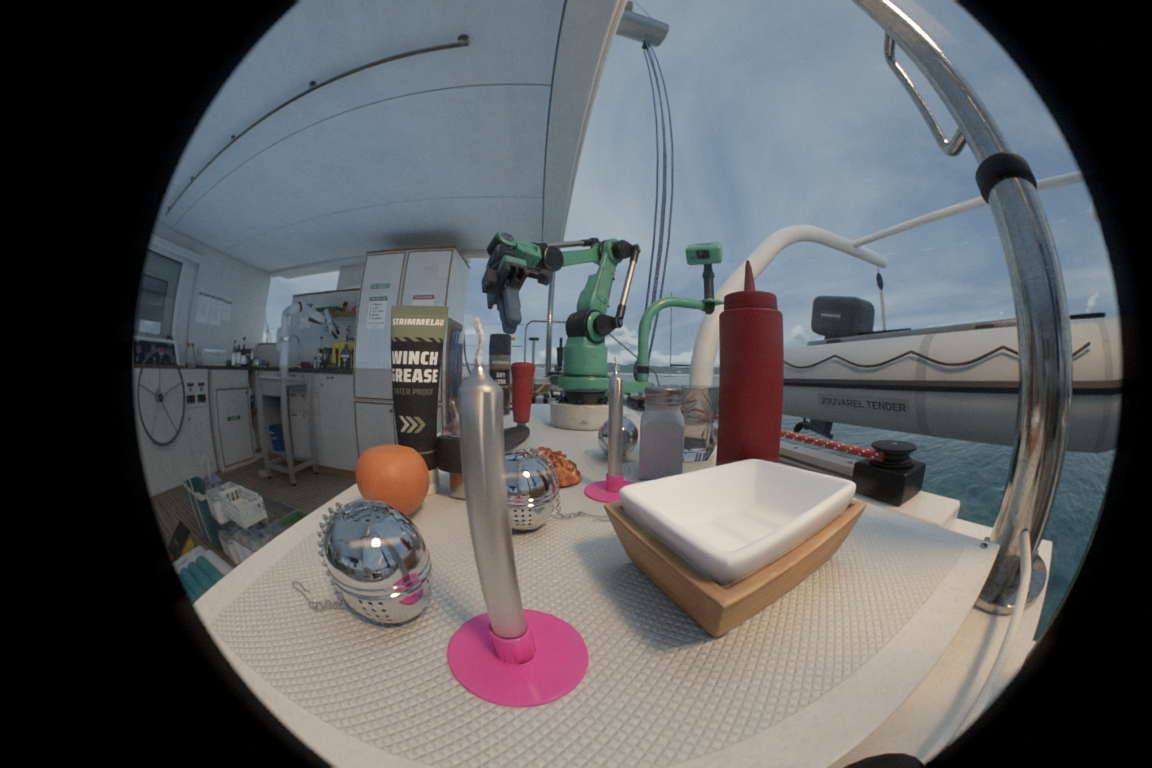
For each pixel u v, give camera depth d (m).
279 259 1.672
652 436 0.307
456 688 0.053
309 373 1.709
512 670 0.068
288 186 0.843
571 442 0.473
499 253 0.415
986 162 0.068
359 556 0.065
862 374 1.037
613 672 0.075
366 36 0.283
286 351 1.439
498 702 0.051
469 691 0.053
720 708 0.054
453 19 0.408
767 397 0.219
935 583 0.075
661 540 0.122
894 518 0.161
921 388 0.746
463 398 0.074
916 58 0.075
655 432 0.307
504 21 0.491
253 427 1.418
